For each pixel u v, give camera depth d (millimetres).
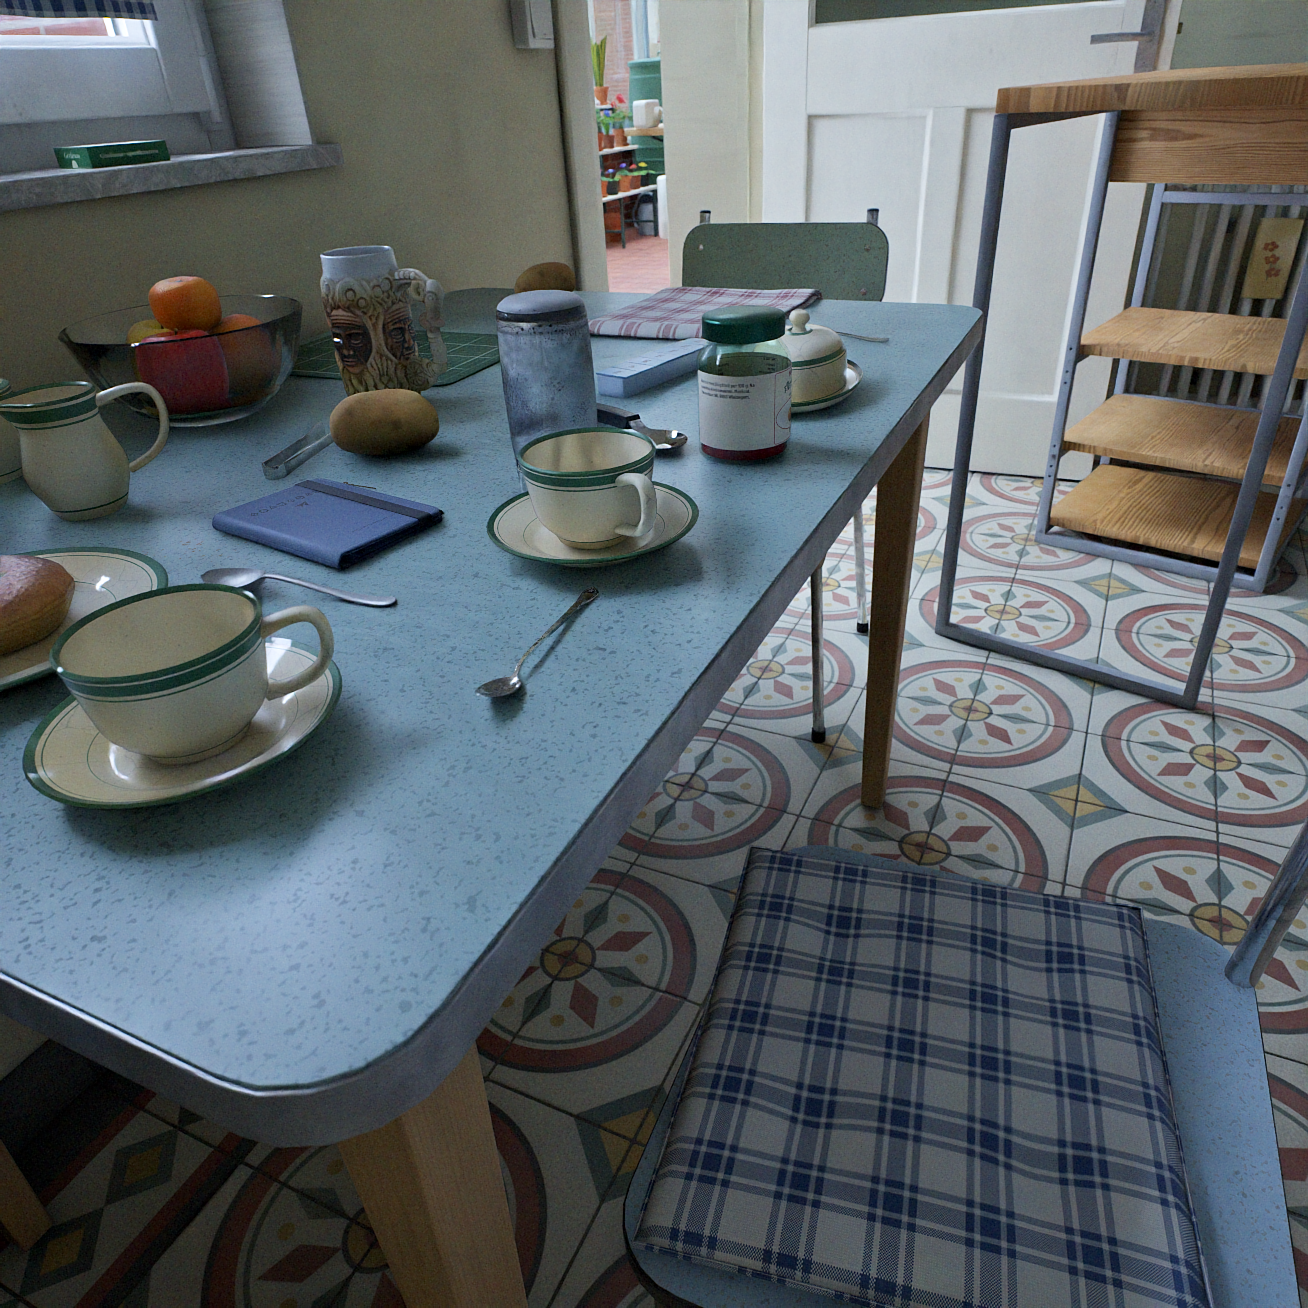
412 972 334
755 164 2634
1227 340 2072
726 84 2566
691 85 2605
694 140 2672
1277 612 2003
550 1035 1203
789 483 713
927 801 1547
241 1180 1062
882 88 2381
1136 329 2196
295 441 865
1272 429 1452
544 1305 937
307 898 368
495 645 528
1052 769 1600
